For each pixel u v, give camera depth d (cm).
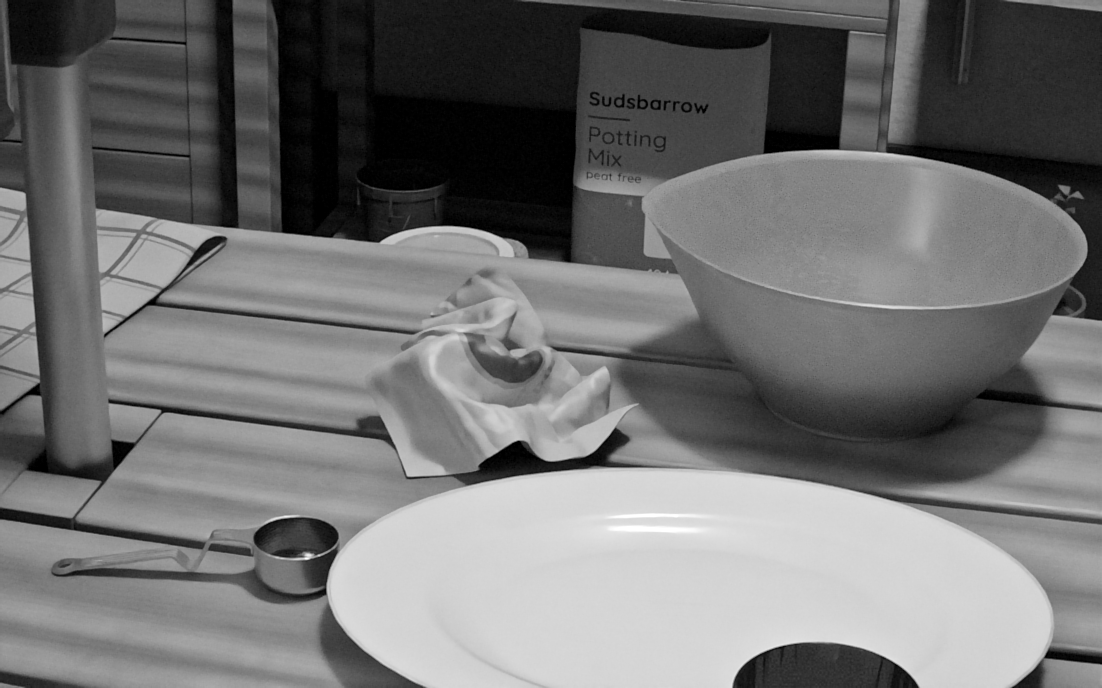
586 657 96.7
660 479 109.3
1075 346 132.4
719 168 127.7
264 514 109.7
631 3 242.3
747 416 121.9
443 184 279.0
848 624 99.8
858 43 238.7
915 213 130.2
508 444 111.3
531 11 302.8
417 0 305.7
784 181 130.1
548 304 136.0
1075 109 291.9
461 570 102.2
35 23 99.9
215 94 269.5
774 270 129.7
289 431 118.5
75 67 104.1
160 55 269.2
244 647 97.9
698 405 123.1
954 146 298.1
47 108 104.2
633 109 266.8
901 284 130.1
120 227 141.4
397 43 309.2
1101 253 298.8
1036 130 294.4
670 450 117.7
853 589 102.8
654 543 106.4
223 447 116.5
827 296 130.3
